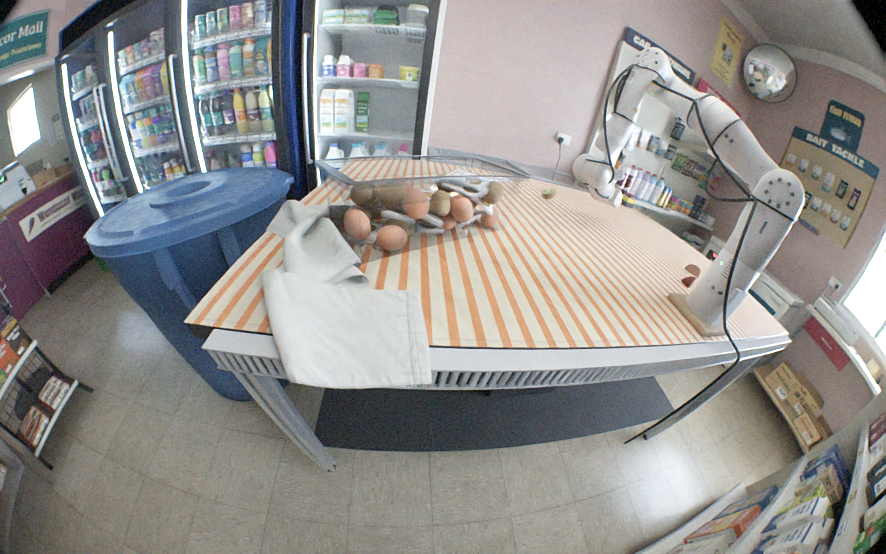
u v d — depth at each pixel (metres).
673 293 0.433
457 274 0.390
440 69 1.338
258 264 0.343
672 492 0.756
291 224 0.452
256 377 0.337
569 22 1.091
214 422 0.814
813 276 0.877
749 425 0.993
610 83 1.318
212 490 0.616
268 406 0.409
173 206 0.504
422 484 0.810
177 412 0.787
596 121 1.537
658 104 1.368
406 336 0.276
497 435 0.783
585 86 1.381
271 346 0.241
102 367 0.776
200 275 0.514
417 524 0.695
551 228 0.631
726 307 0.304
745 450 0.855
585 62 1.266
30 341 0.348
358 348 0.255
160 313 0.506
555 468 0.889
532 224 0.628
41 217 0.736
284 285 0.284
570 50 1.222
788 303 0.915
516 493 0.806
